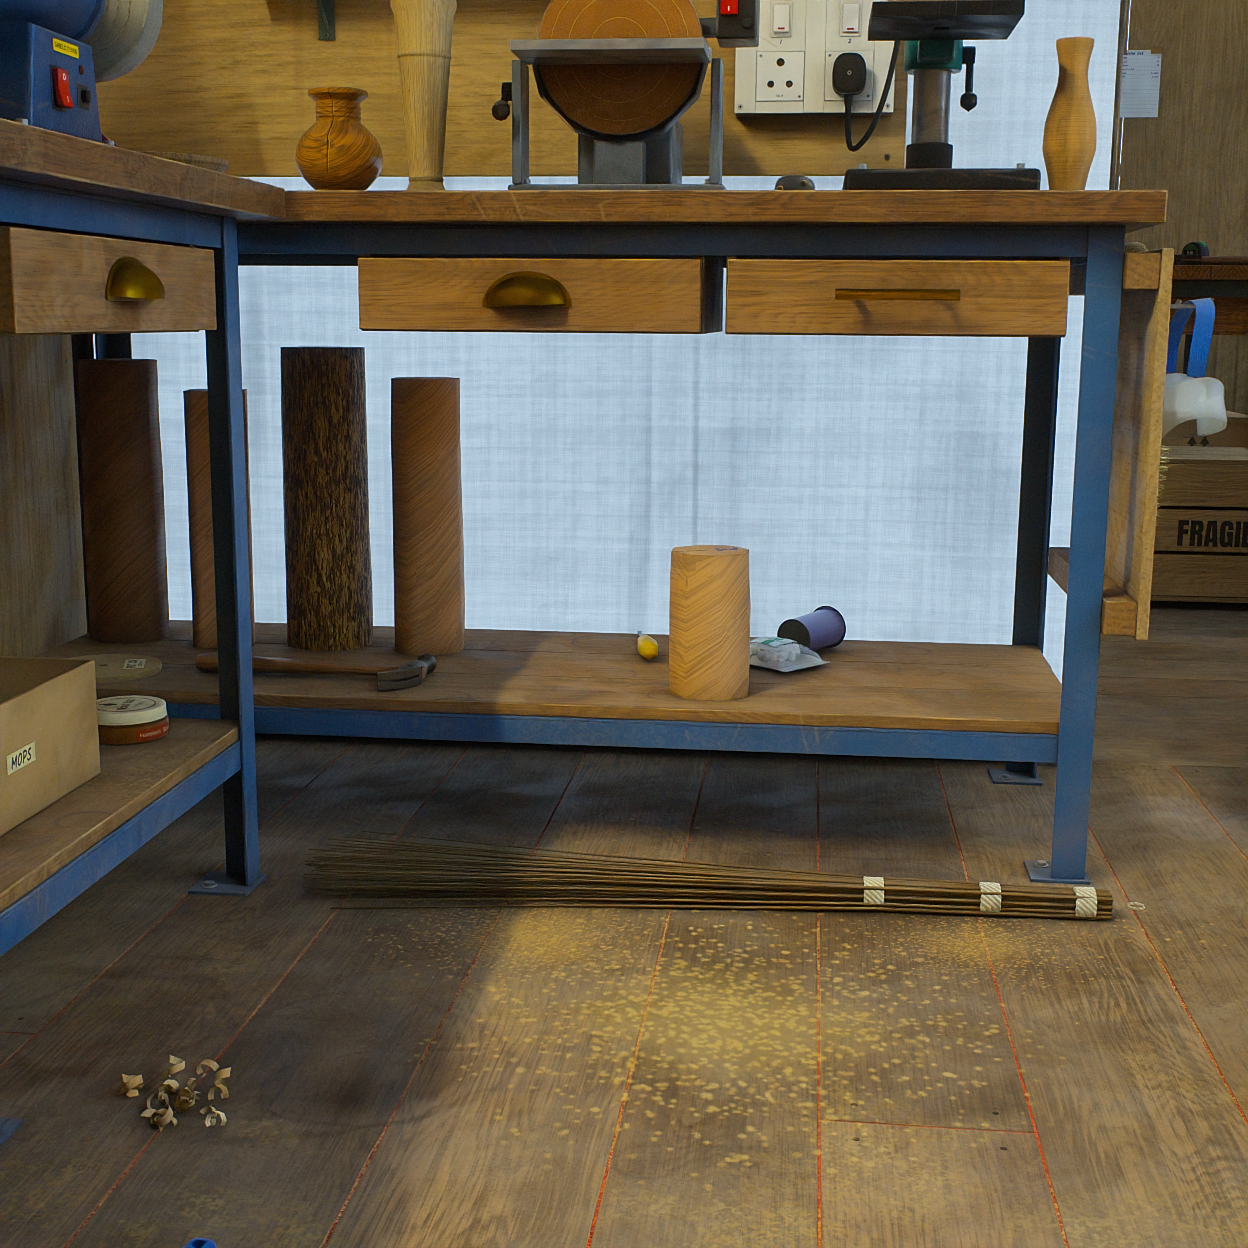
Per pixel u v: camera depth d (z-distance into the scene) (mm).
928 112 2062
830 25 2228
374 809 2214
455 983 1639
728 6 1941
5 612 2285
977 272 1818
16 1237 1182
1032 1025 1552
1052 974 1674
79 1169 1277
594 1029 1536
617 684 2099
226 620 1883
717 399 2401
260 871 1964
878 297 1794
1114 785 2357
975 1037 1525
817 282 1840
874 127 2213
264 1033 1522
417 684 2078
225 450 1846
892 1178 1274
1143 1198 1248
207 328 1681
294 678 2119
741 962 1699
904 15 1849
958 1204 1237
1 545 2269
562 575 2476
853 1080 1437
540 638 2395
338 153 2099
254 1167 1282
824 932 1783
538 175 2355
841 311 1843
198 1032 1522
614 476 2438
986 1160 1302
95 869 1497
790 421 2394
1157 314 1807
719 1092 1413
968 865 2007
